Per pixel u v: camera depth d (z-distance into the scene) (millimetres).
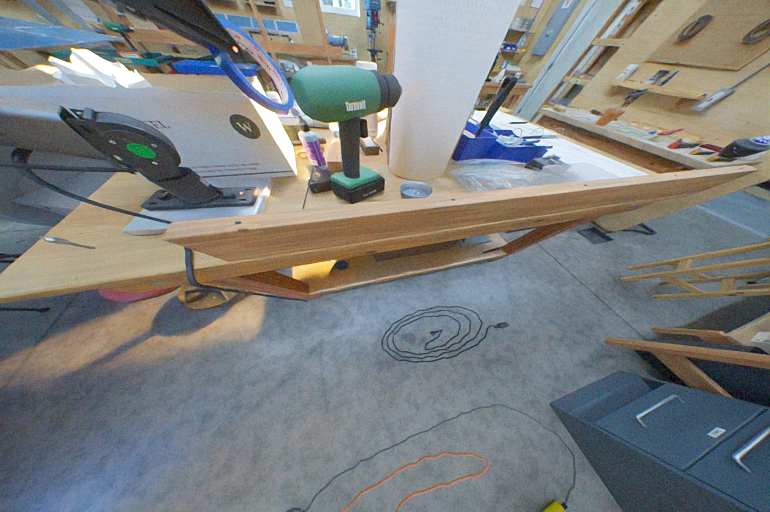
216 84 351
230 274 344
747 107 976
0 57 2121
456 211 267
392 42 446
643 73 1245
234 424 707
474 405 800
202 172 349
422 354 907
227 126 289
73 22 1859
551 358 947
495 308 1105
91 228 273
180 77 330
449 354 923
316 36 1675
